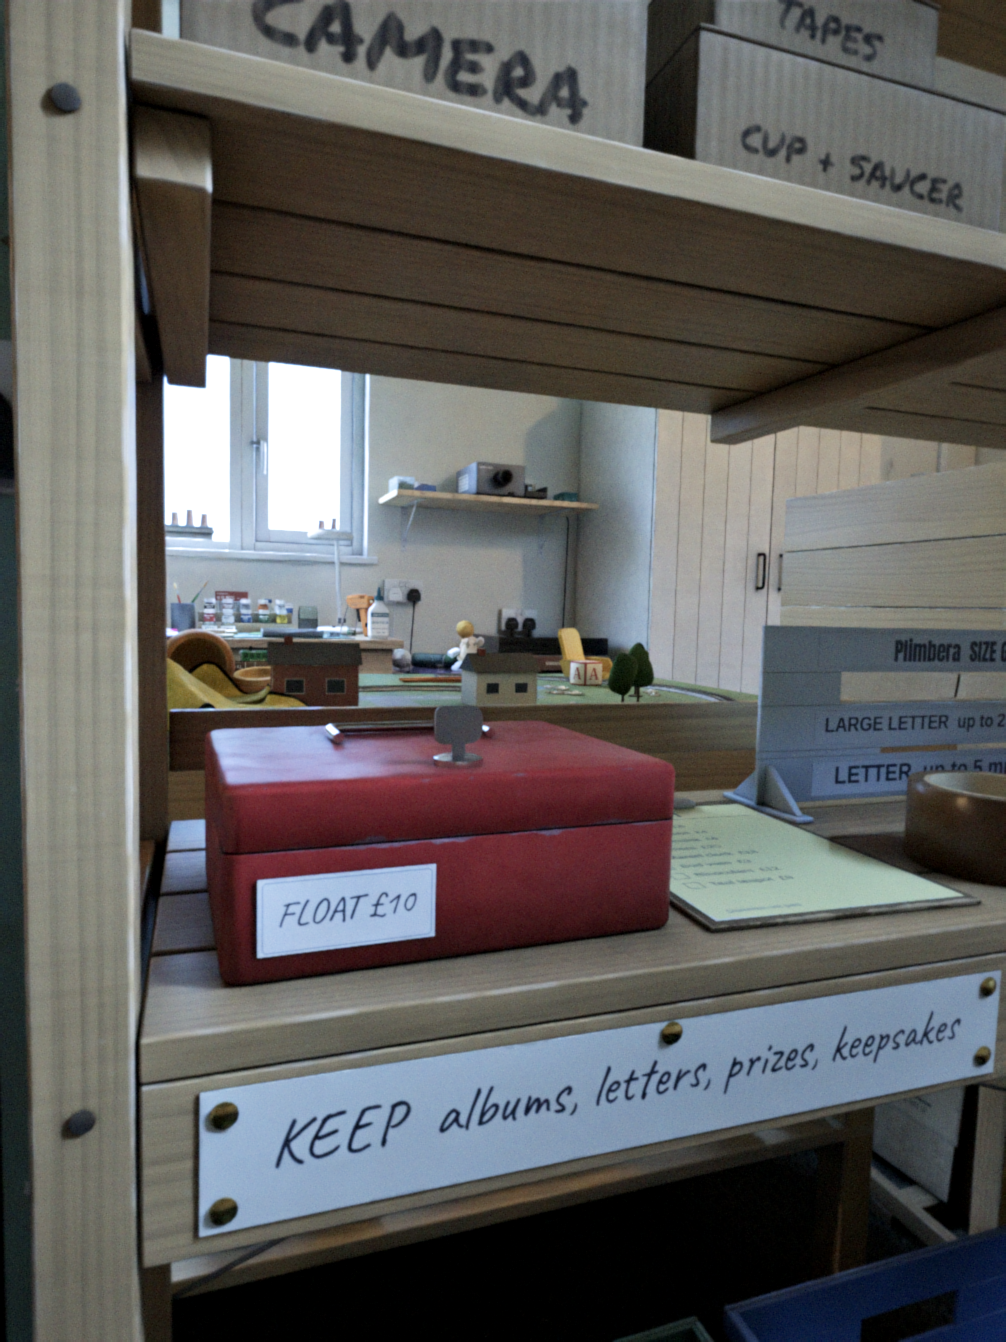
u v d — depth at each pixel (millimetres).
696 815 602
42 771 266
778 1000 372
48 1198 277
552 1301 1039
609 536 3176
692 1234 1157
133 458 286
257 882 319
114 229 260
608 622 3186
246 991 320
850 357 515
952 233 369
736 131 403
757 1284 1074
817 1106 384
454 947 353
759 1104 372
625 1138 350
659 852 387
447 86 359
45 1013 272
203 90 265
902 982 396
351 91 280
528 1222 1172
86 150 256
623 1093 348
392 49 351
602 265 387
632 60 385
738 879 459
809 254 370
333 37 343
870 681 1515
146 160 270
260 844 319
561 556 3445
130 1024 281
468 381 592
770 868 481
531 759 388
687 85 401
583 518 3391
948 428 700
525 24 368
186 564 2965
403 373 576
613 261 382
